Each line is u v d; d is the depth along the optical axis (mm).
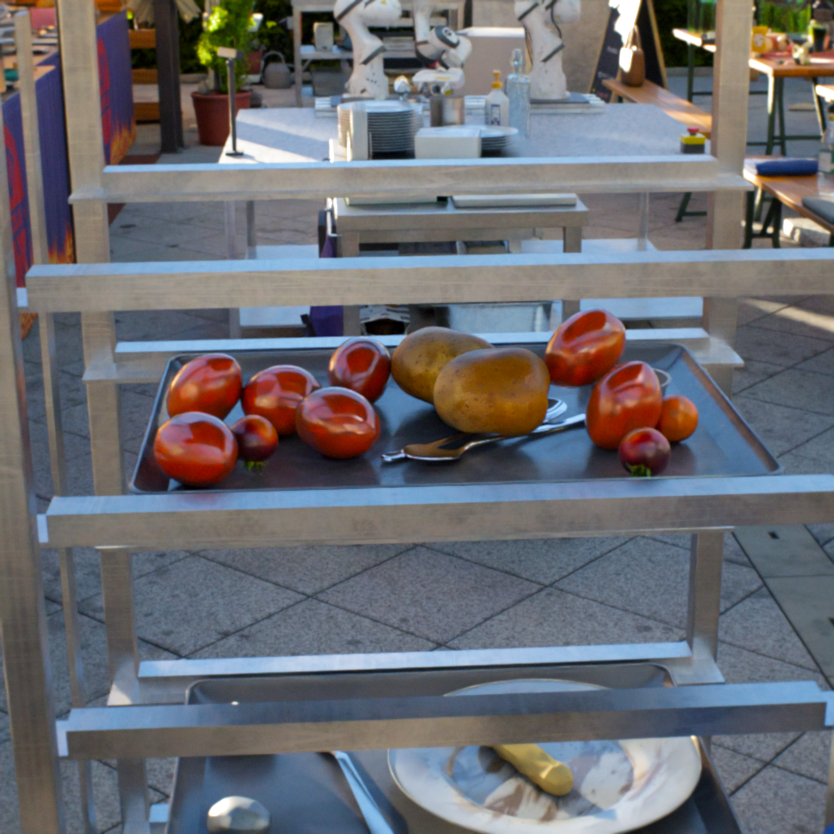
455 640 3520
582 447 1135
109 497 1002
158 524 981
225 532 986
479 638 3528
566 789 1238
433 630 3571
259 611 3669
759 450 1093
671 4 14039
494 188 1285
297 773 1287
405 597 3737
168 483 1072
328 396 1101
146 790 1491
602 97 10087
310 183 1284
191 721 1033
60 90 7442
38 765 1001
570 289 951
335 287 942
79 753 1028
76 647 1214
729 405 1177
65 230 6856
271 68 13253
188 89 13319
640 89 9138
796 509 1006
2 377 921
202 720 1034
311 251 6245
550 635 3539
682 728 1050
